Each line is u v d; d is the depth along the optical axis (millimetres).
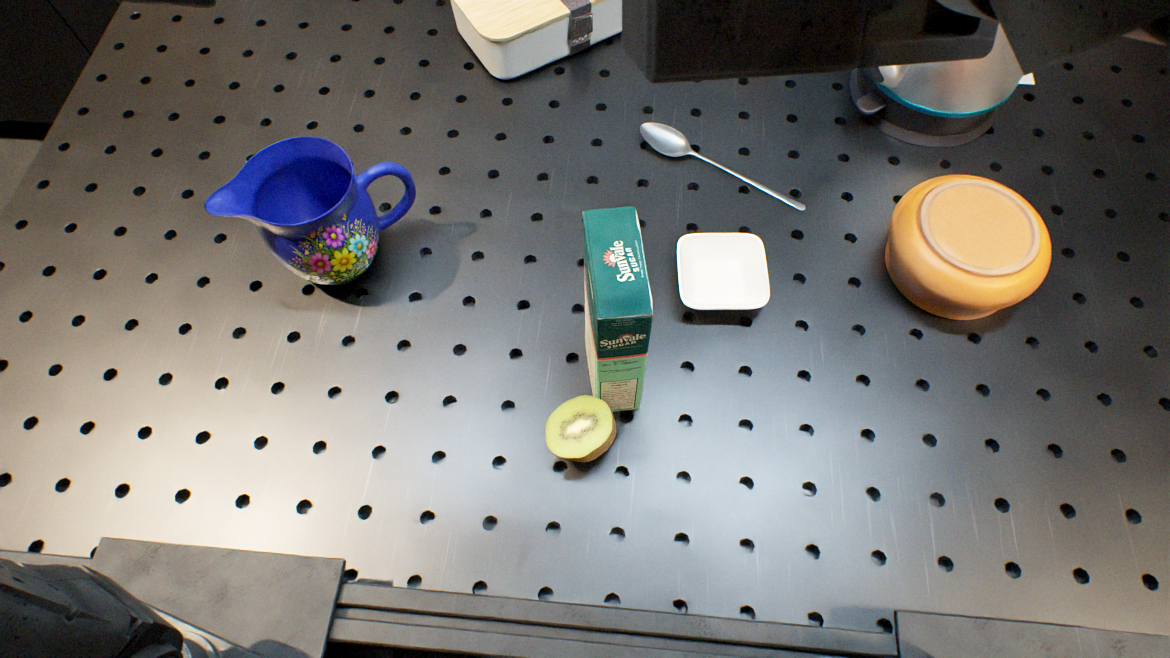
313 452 623
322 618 518
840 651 510
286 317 684
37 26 1410
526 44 781
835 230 721
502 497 603
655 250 713
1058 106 792
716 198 741
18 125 1806
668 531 588
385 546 586
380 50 845
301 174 668
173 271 709
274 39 855
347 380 653
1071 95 800
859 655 514
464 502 601
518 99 807
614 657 509
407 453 621
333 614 522
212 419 638
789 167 758
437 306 687
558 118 793
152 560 538
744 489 615
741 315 679
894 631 552
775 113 793
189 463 619
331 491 607
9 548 589
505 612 524
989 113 745
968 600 562
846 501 598
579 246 716
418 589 533
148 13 878
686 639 521
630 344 518
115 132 792
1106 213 736
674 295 689
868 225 723
